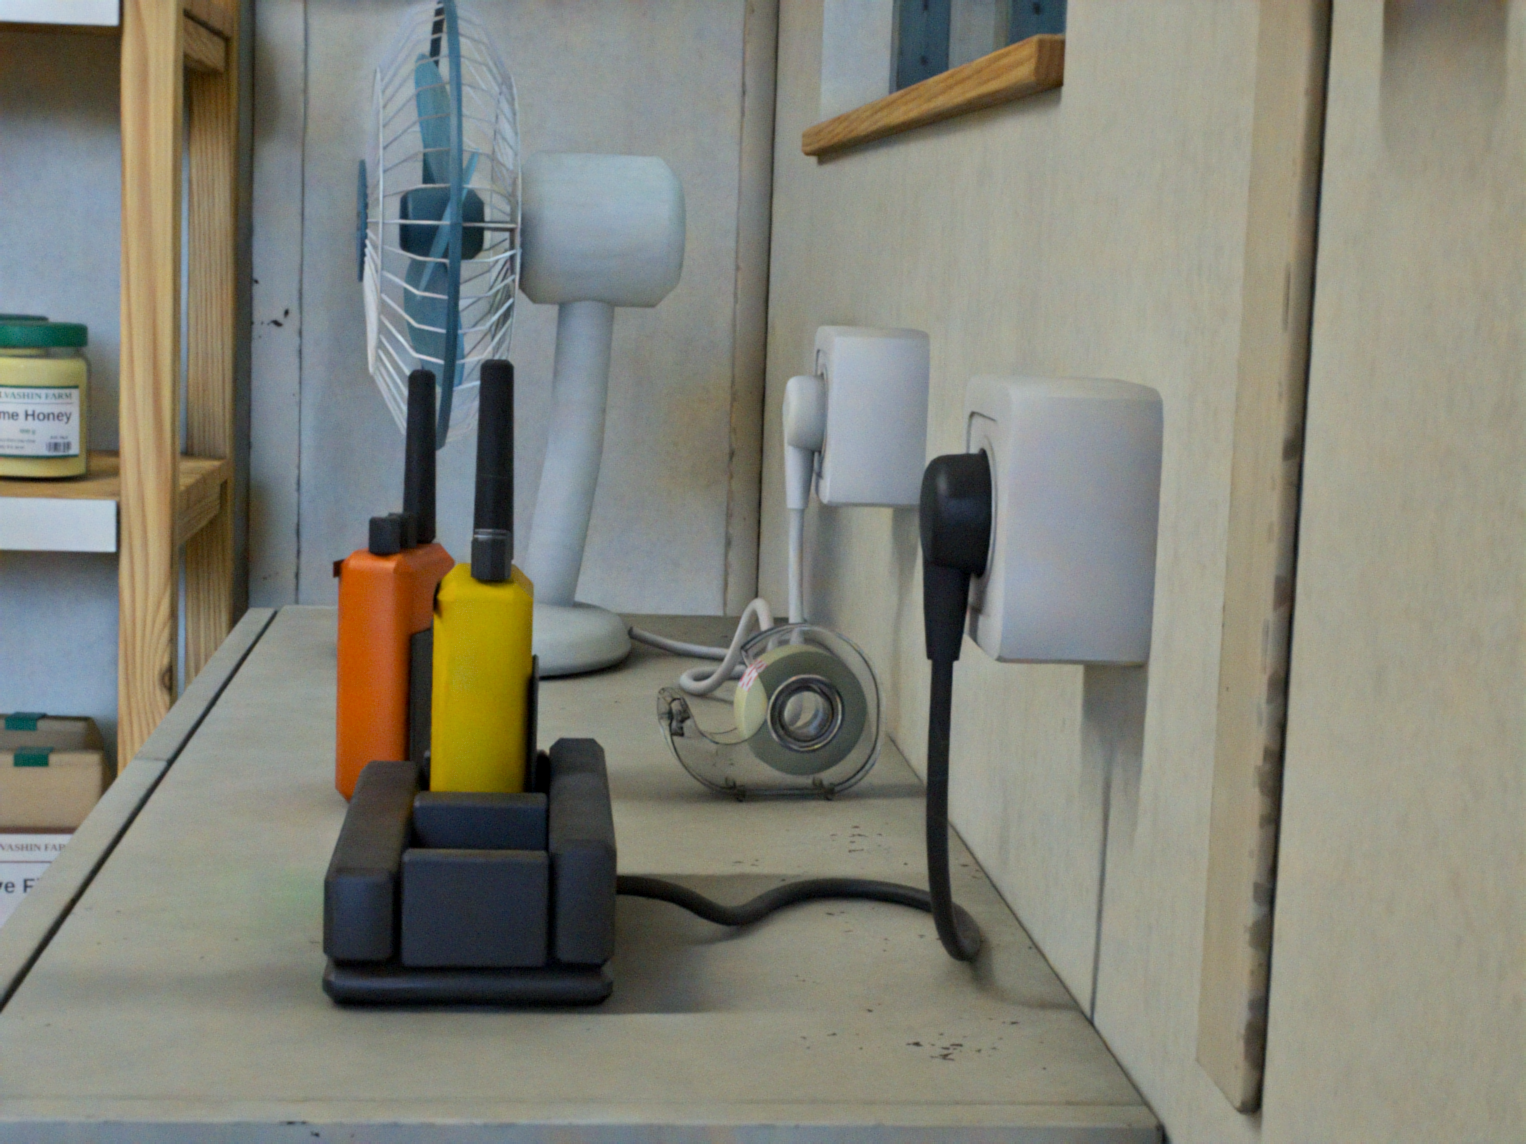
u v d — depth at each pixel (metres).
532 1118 0.697
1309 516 0.603
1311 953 0.593
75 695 2.041
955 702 1.094
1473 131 0.503
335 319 2.021
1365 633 0.561
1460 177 0.510
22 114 1.979
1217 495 0.685
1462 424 0.505
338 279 2.017
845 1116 0.707
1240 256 0.668
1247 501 0.631
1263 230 0.623
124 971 0.818
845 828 1.058
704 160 2.031
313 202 2.008
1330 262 0.592
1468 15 0.508
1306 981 0.596
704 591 2.076
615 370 2.046
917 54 1.648
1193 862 0.699
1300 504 0.610
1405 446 0.538
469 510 2.050
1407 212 0.540
